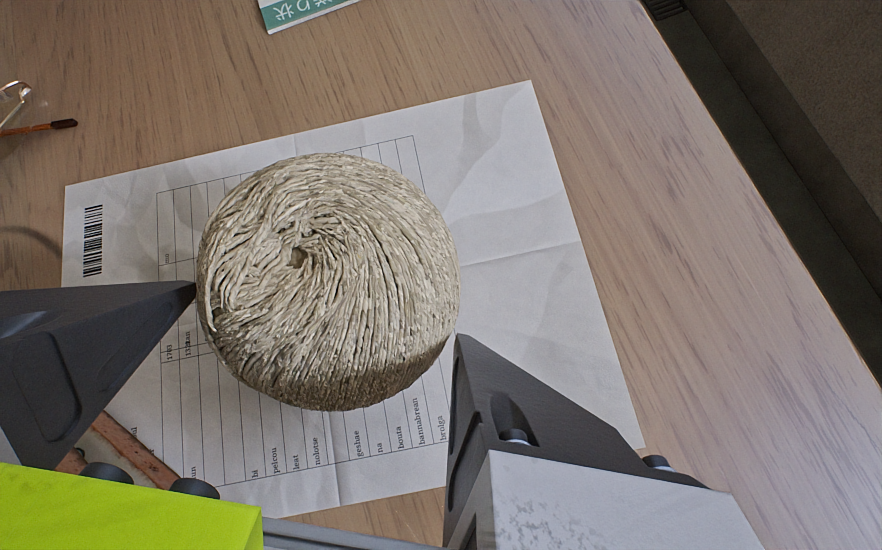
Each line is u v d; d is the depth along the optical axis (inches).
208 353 6.83
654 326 6.33
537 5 8.00
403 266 4.01
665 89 7.31
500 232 6.90
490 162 7.23
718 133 7.02
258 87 8.11
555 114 7.38
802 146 39.30
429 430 6.22
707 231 6.62
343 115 7.77
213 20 8.64
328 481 6.17
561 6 7.94
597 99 7.38
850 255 38.48
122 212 7.64
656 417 6.02
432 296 4.35
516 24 7.93
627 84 7.40
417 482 6.06
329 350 3.87
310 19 8.41
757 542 2.39
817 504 5.58
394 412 6.33
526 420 3.22
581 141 7.21
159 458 6.48
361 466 6.18
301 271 4.01
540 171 7.10
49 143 8.23
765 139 42.01
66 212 7.75
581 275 6.60
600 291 6.54
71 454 5.83
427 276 4.23
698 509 2.51
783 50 38.00
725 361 6.12
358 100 7.83
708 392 6.04
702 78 44.33
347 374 4.08
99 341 3.61
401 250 4.02
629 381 6.17
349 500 6.08
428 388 6.38
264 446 6.38
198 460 6.42
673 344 6.25
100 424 6.28
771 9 37.77
